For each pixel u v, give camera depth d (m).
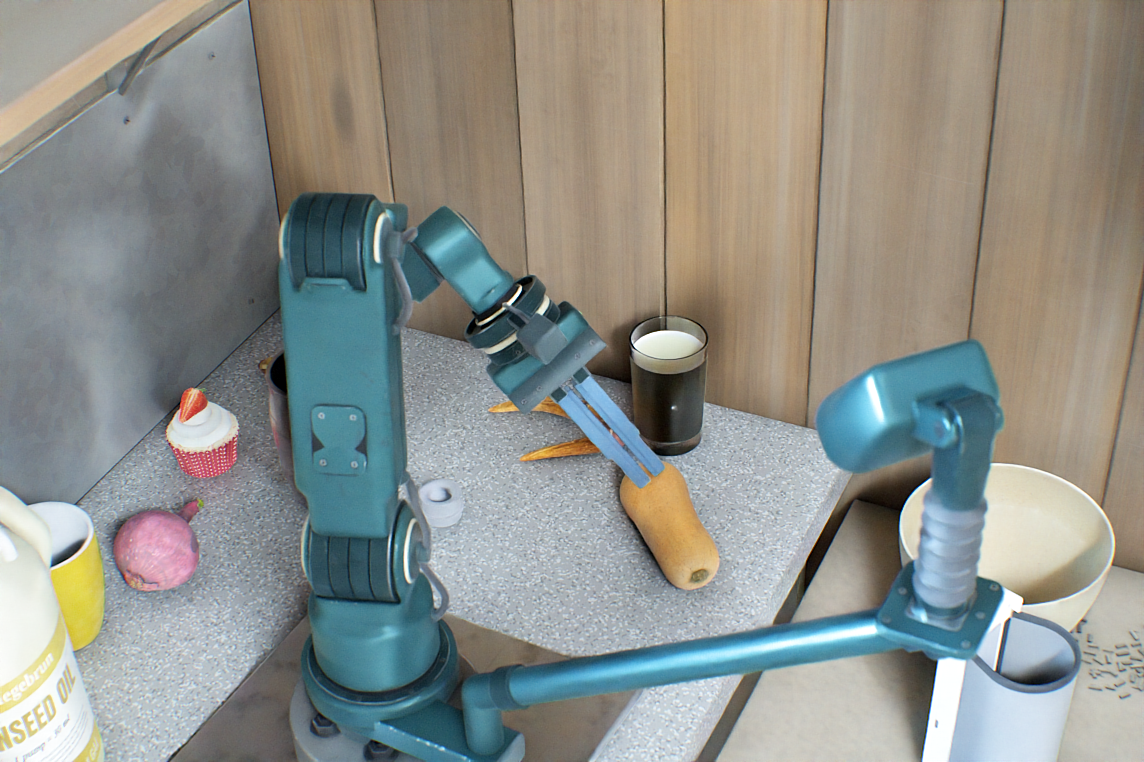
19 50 1.060
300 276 1.045
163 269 1.579
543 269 1.634
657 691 1.338
